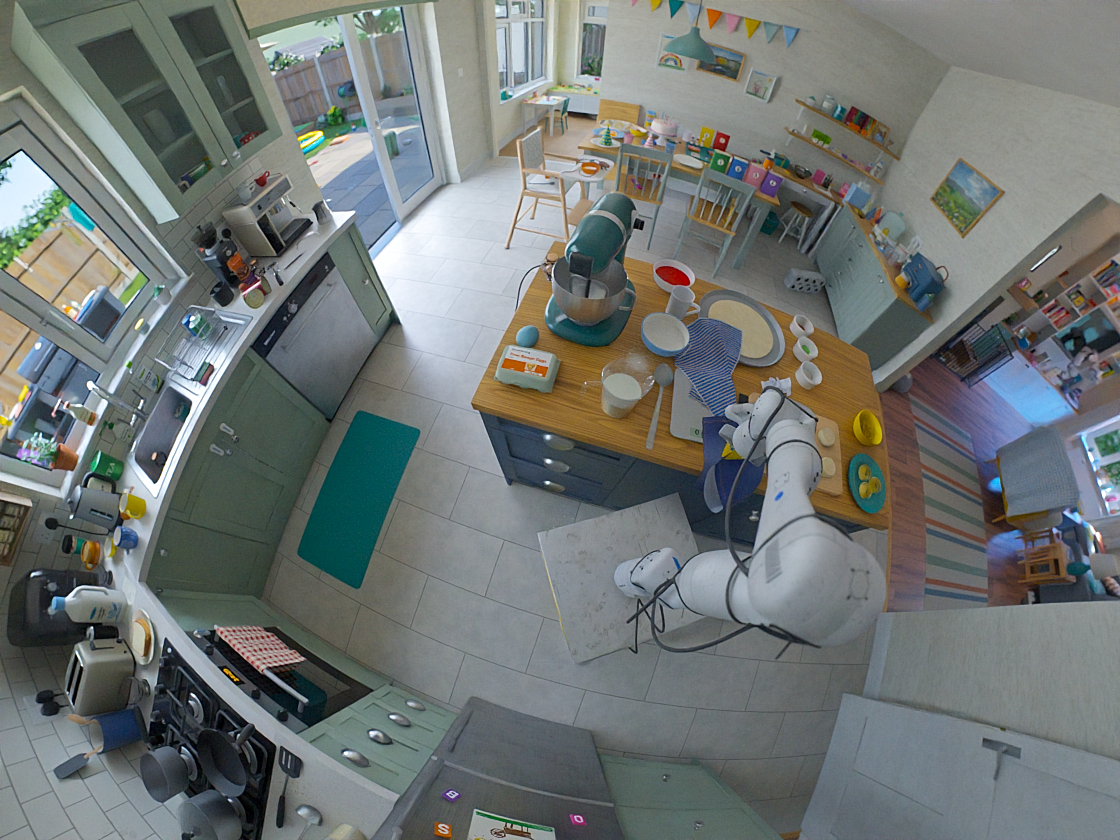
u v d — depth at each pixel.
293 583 1.462
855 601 0.166
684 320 1.032
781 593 0.189
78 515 0.473
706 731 1.226
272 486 1.388
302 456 1.575
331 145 4.039
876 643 1.304
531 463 1.279
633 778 0.919
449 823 0.432
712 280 2.415
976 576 1.393
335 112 4.372
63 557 0.461
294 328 1.275
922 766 0.512
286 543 1.547
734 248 2.637
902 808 0.461
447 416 1.882
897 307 1.499
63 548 0.454
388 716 0.921
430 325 2.144
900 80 0.942
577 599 0.843
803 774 1.028
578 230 0.705
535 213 2.698
